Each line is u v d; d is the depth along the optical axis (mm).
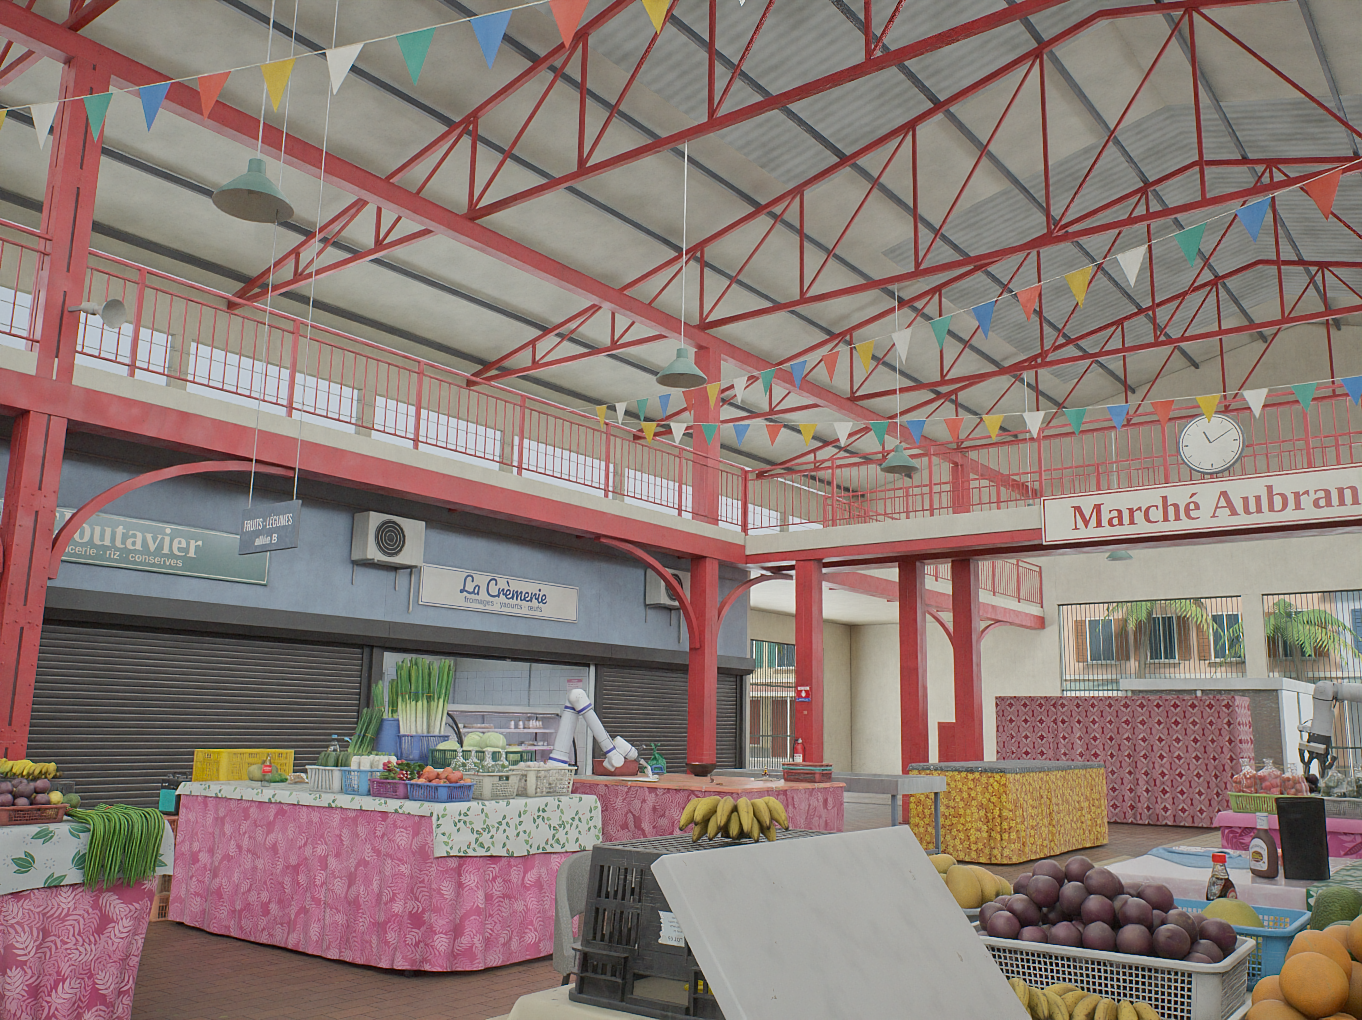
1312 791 6949
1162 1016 1793
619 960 1849
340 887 6327
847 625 30703
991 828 11436
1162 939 1756
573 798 6792
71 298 9724
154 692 11096
